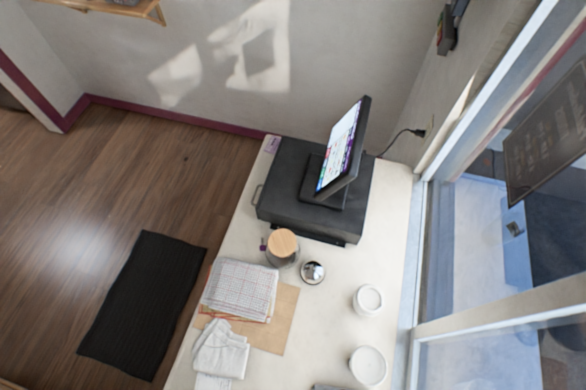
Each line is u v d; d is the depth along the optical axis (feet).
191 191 7.559
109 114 8.863
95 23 6.539
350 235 3.418
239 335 3.126
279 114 7.370
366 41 5.200
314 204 3.525
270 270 3.358
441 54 3.594
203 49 6.334
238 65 6.440
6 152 8.217
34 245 6.892
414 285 3.380
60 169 7.922
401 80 5.644
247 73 6.559
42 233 7.036
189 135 8.437
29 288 6.415
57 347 5.854
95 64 7.690
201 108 8.007
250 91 6.989
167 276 6.509
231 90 7.133
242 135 8.416
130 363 5.697
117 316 6.114
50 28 7.045
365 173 3.726
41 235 7.011
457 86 3.104
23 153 8.194
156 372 5.639
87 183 7.701
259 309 3.166
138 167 7.928
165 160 8.029
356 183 3.658
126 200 7.449
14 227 7.116
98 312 6.140
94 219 7.203
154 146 8.262
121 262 6.684
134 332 5.964
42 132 8.554
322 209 3.493
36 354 5.794
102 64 7.615
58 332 5.987
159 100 8.216
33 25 7.085
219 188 7.594
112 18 6.297
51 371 5.652
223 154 8.105
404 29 4.845
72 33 6.985
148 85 7.812
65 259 6.725
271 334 3.139
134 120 8.735
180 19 5.865
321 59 5.754
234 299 3.217
